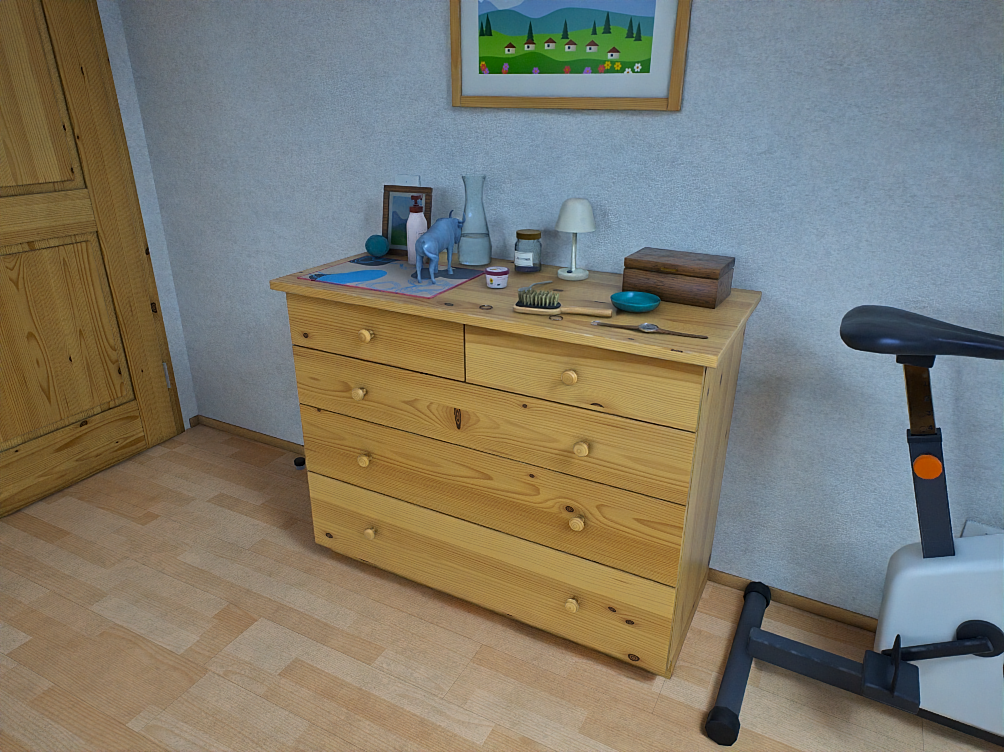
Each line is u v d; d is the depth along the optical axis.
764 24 1.487
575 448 1.458
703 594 1.964
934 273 1.498
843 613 1.856
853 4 1.405
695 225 1.695
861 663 1.595
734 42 1.524
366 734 1.534
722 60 1.546
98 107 2.304
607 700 1.622
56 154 2.219
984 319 1.485
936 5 1.348
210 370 2.786
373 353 1.677
